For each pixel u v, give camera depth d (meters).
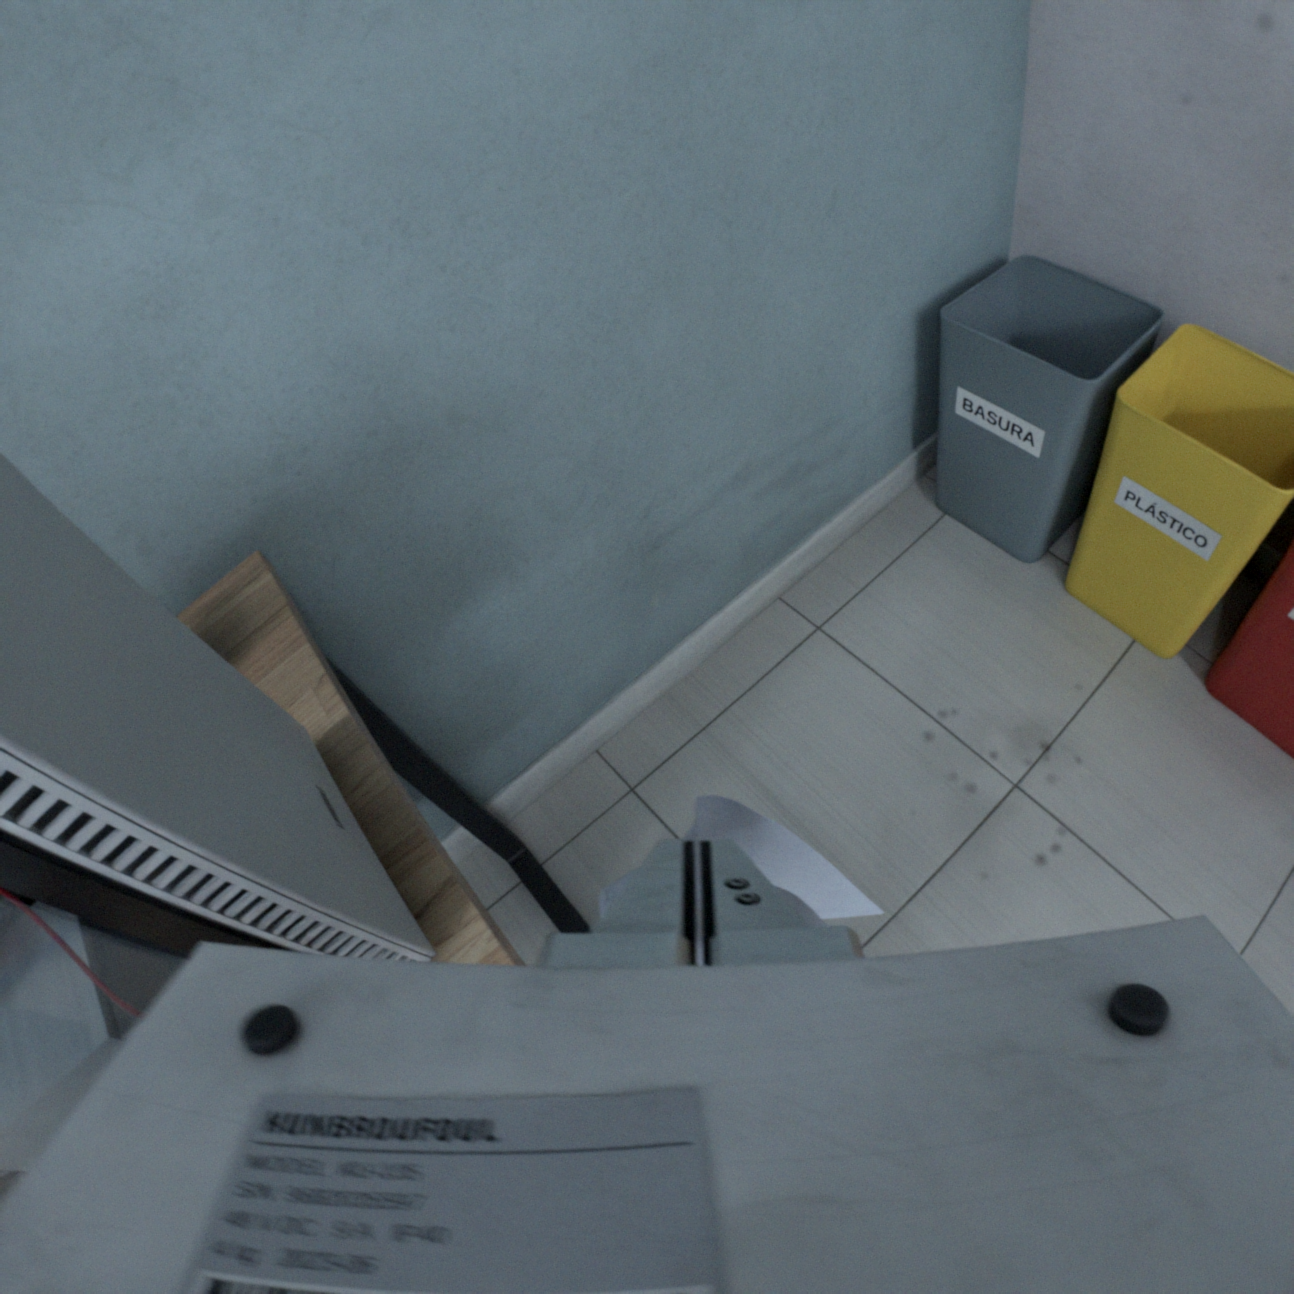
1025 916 0.983
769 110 0.701
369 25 0.431
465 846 1.211
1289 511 1.027
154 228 0.435
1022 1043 0.058
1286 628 0.857
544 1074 0.061
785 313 0.933
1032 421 1.046
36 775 0.168
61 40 0.312
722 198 0.749
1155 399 1.037
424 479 0.749
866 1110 0.054
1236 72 0.652
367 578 0.778
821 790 1.167
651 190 0.689
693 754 1.252
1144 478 0.931
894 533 1.410
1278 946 0.847
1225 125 0.717
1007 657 1.214
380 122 0.490
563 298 0.715
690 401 0.930
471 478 0.788
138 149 0.392
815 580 1.391
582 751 1.266
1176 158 0.810
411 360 0.653
